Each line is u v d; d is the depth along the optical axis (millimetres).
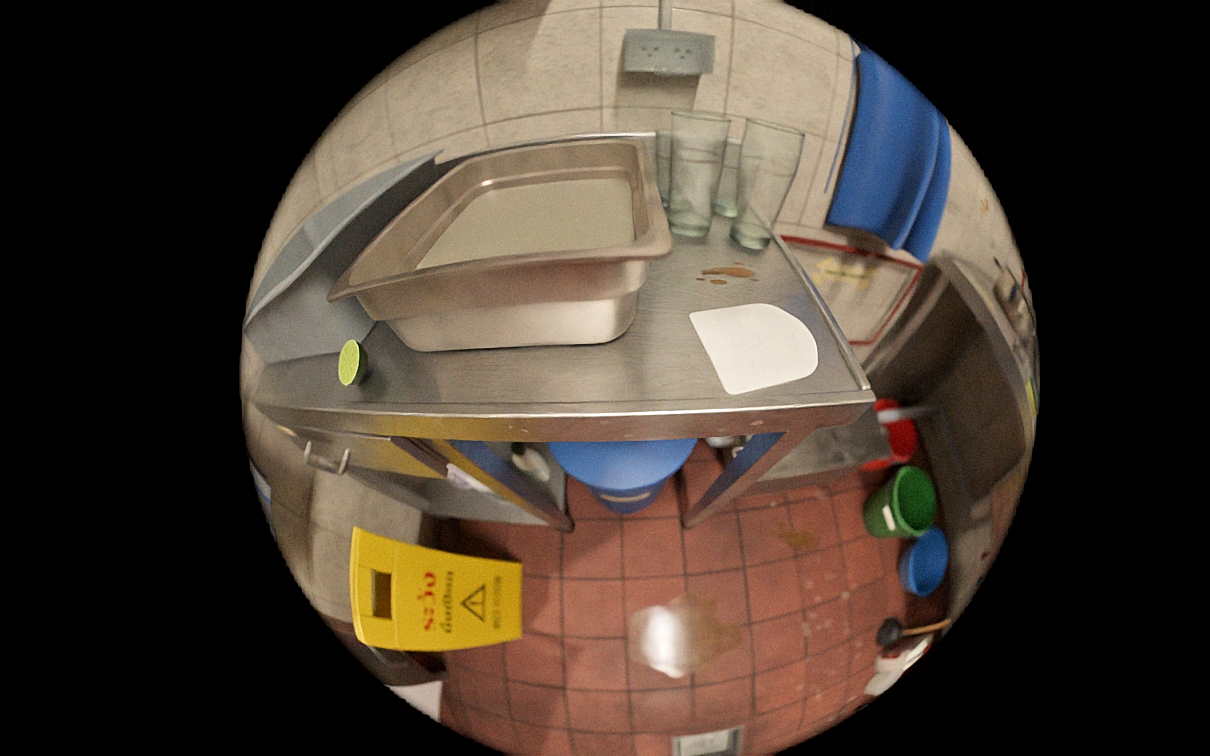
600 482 524
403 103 256
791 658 626
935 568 664
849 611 695
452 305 180
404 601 379
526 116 353
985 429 671
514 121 356
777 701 519
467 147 376
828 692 488
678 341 249
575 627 723
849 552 832
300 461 338
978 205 340
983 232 405
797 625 700
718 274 308
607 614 754
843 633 646
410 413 196
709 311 268
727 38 245
